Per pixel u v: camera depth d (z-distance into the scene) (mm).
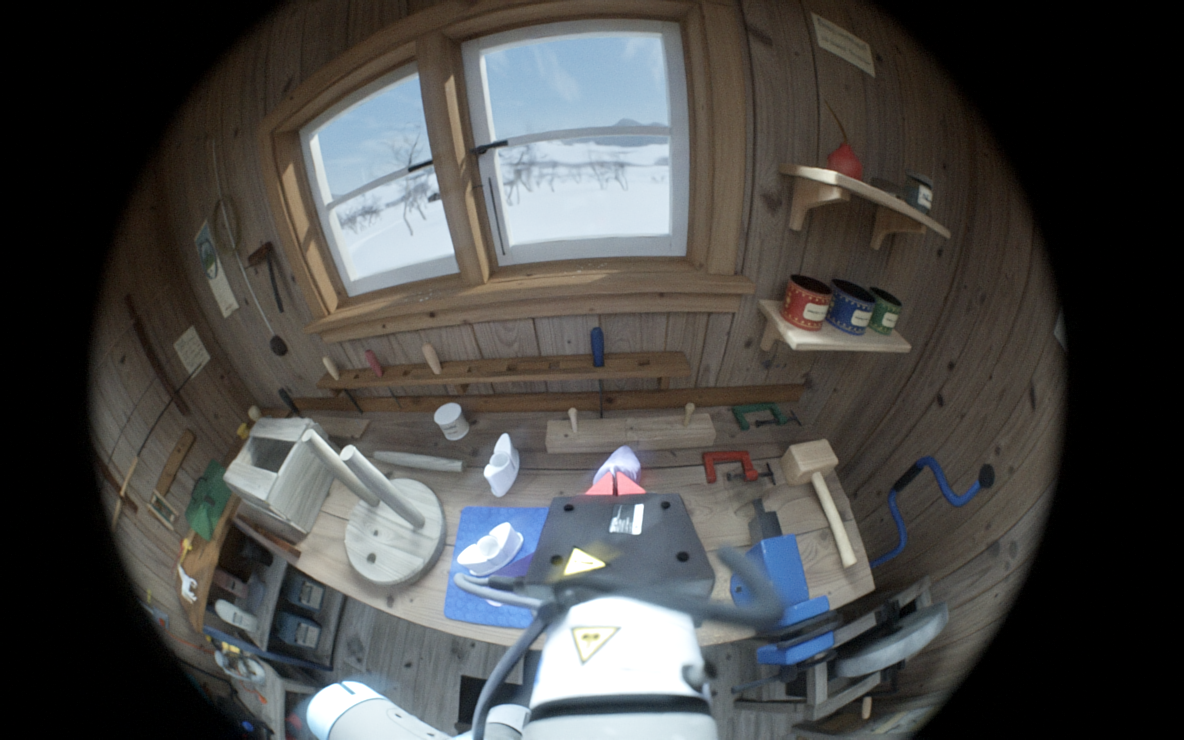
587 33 278
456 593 447
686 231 553
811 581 375
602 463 665
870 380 676
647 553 128
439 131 363
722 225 452
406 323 633
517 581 130
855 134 259
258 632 403
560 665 67
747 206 432
